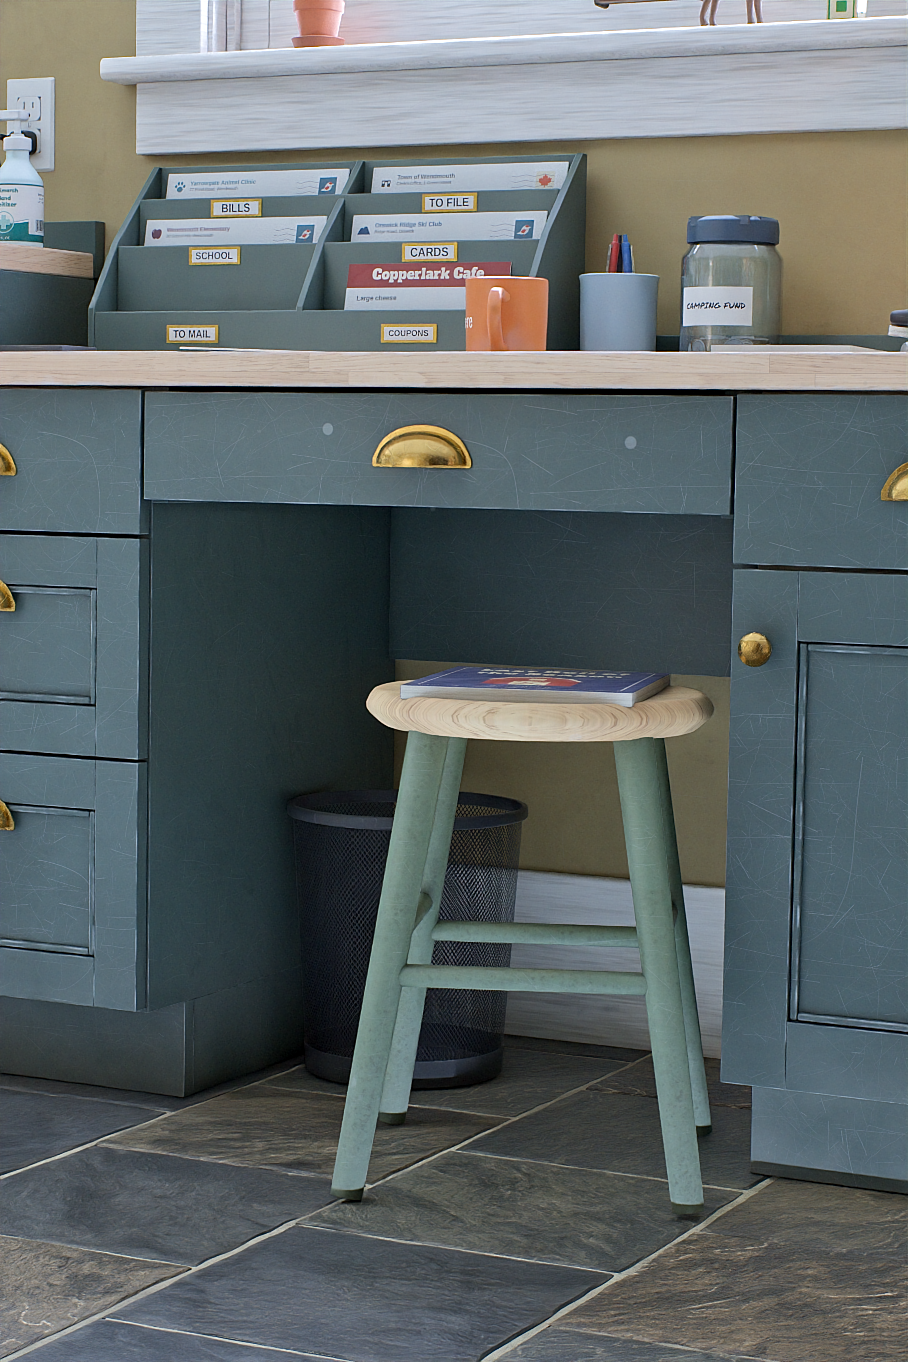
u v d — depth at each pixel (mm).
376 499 2720
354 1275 2345
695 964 3208
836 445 2515
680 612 3160
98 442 2854
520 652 3250
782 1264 2397
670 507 2588
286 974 3148
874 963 2539
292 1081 3061
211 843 2991
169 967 2929
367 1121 2563
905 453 2488
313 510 3149
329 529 3183
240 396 2778
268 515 3061
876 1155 2637
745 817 2575
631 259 3108
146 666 2864
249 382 2745
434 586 3293
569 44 3164
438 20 3340
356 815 3212
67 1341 2159
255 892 3078
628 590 3186
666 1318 2243
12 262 3338
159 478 2825
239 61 3349
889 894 2529
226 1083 3041
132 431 2835
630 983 2549
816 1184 2662
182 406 2808
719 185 3152
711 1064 3178
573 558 3213
